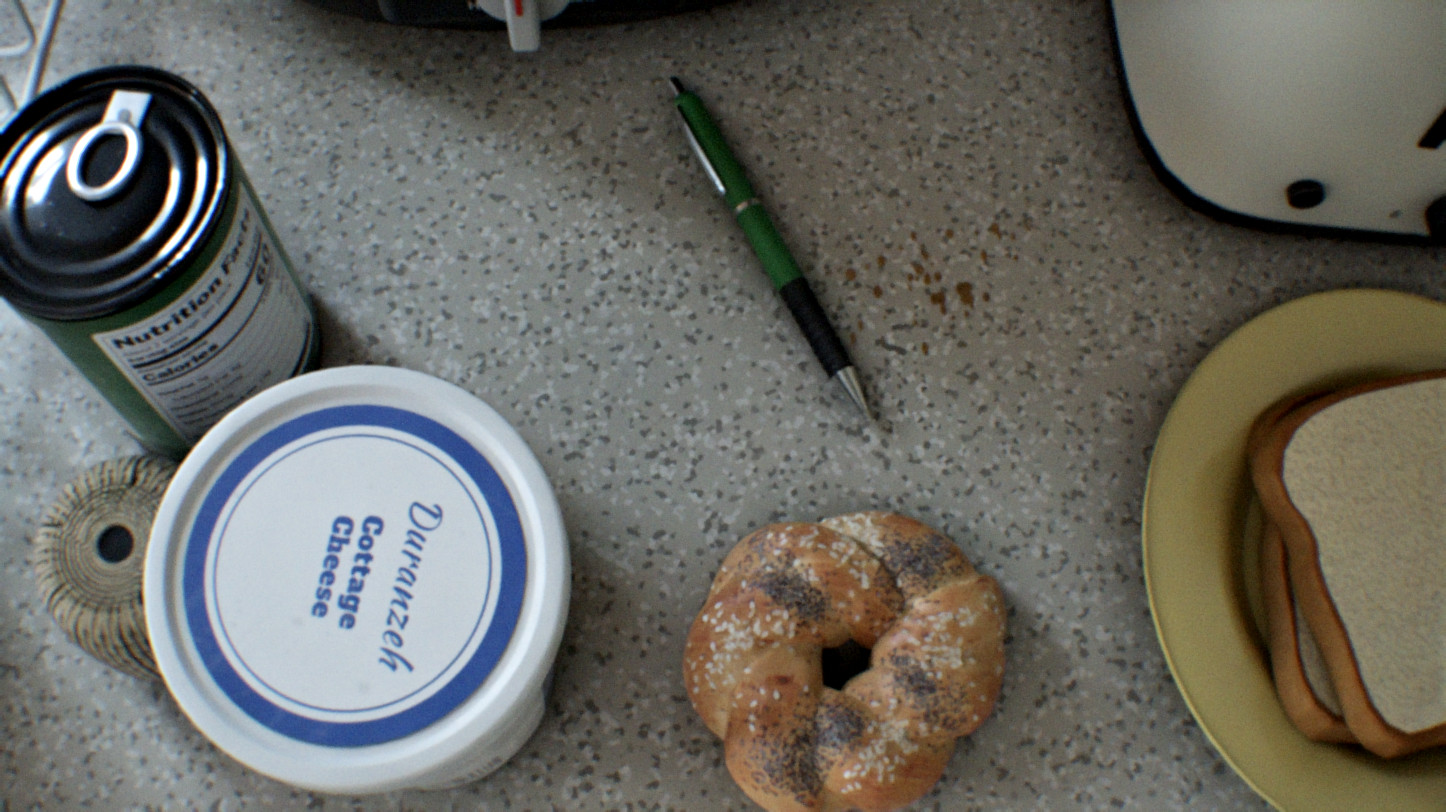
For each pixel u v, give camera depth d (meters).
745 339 0.433
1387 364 0.423
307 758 0.269
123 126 0.331
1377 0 0.338
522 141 0.459
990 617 0.375
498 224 0.446
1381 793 0.366
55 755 0.370
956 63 0.479
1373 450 0.390
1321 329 0.424
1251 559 0.405
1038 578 0.406
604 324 0.433
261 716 0.272
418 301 0.433
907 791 0.359
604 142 0.460
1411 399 0.396
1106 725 0.389
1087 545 0.411
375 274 0.437
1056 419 0.427
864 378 0.429
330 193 0.448
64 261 0.317
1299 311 0.425
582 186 0.452
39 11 0.476
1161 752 0.386
